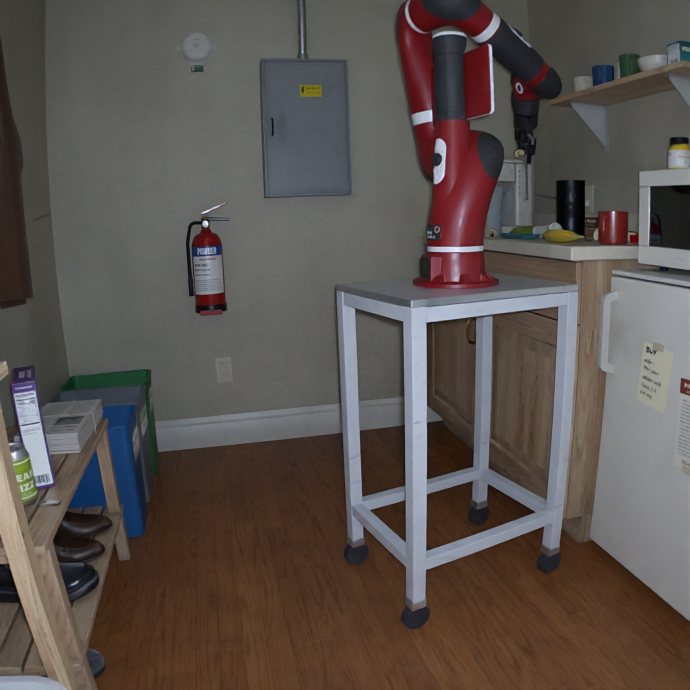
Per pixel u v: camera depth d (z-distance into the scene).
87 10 2.029
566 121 2.335
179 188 2.288
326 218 2.467
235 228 2.381
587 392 1.536
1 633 1.028
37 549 0.903
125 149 2.199
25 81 1.807
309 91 2.241
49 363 2.054
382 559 1.641
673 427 1.231
